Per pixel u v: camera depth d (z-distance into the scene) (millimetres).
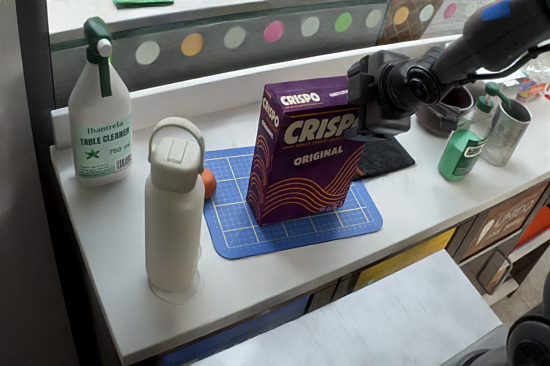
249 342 741
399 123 661
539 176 1080
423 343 790
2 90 771
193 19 1327
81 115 731
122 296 711
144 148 911
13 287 1067
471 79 525
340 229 864
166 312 708
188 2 1322
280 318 883
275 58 1566
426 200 955
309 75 1082
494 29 448
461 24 3707
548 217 1777
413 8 2033
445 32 3552
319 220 869
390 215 912
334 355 751
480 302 863
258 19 1434
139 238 782
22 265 1040
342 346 763
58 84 1232
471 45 481
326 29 1595
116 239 772
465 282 887
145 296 718
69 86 1253
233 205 856
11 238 977
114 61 1279
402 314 820
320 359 743
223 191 873
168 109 944
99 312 849
